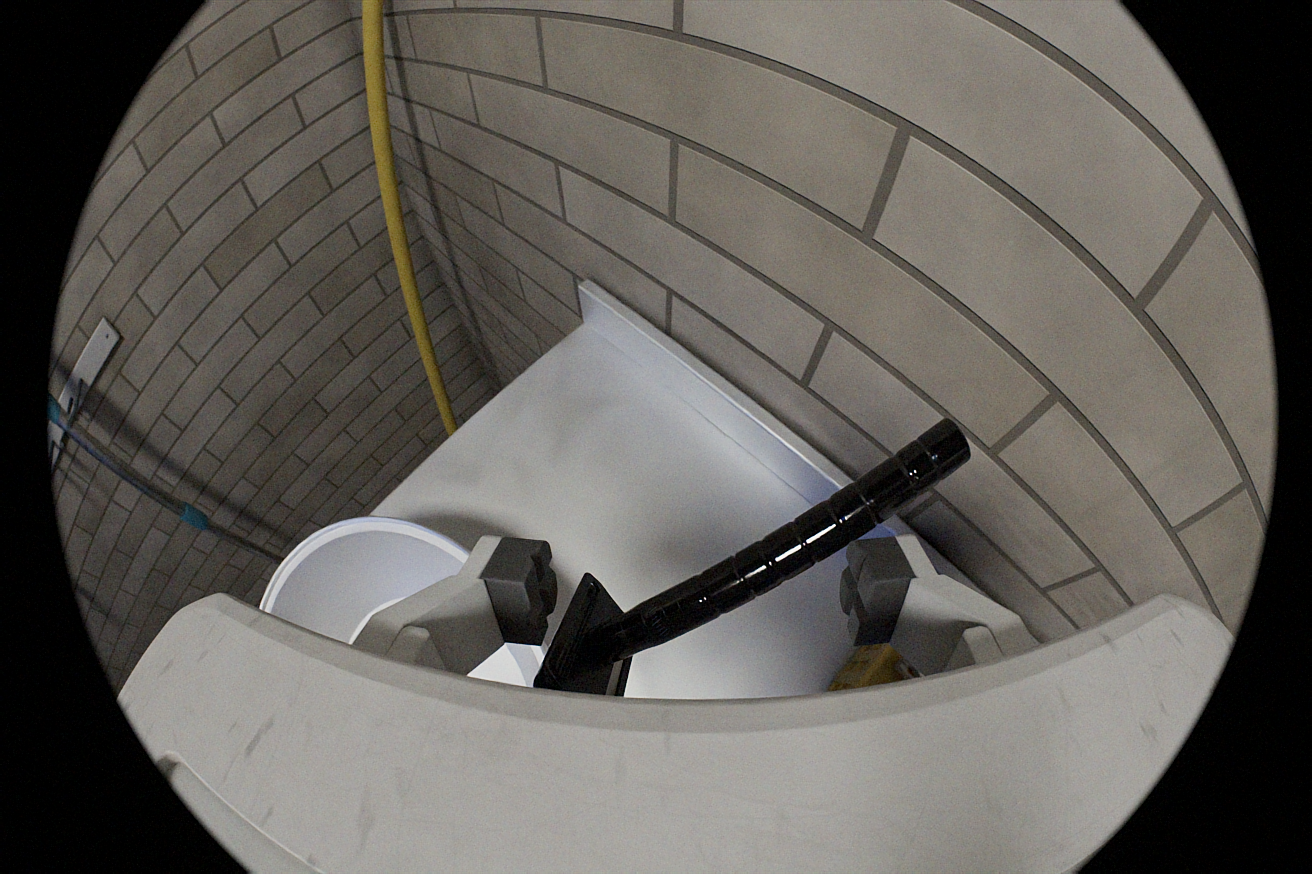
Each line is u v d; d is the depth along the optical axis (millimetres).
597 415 414
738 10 151
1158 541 139
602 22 199
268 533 789
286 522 828
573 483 385
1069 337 145
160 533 495
